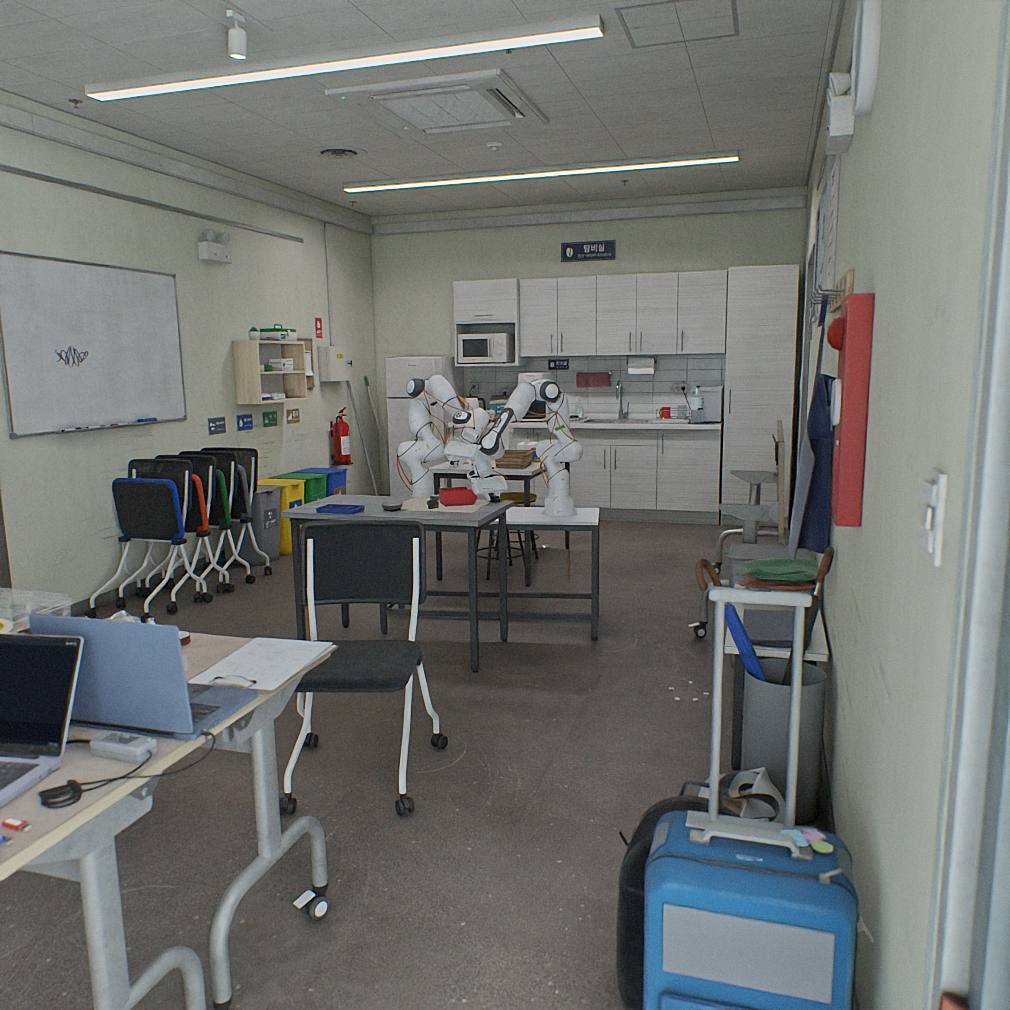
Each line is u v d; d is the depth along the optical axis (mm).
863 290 2249
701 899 1458
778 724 2543
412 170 6247
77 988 1960
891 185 1770
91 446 4943
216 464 5472
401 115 4744
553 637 4372
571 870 2382
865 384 2018
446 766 3003
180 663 1548
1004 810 915
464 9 3388
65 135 4618
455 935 2121
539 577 5574
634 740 3184
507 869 2391
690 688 3674
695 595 5100
